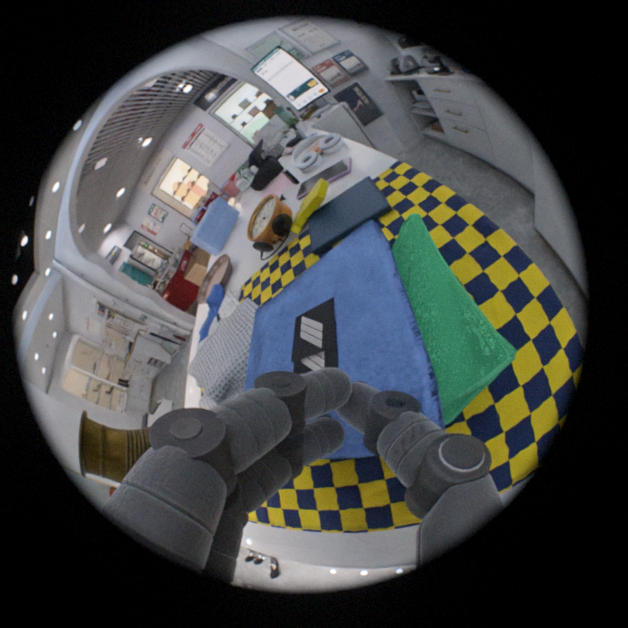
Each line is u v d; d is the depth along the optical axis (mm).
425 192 250
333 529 139
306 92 860
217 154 4990
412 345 118
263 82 1127
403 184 286
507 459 79
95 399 2839
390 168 323
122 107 1390
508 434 91
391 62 881
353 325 160
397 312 135
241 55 810
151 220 6025
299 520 166
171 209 5962
